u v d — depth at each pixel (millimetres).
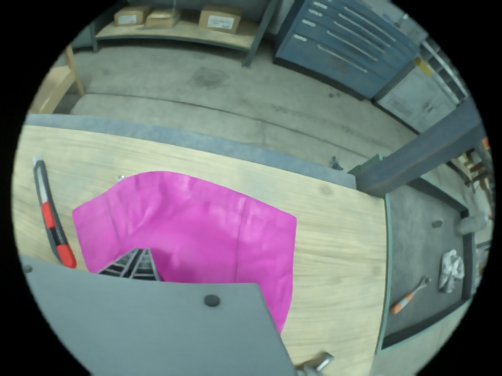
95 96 1134
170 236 198
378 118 1964
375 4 1119
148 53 1389
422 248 456
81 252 186
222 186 262
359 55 1382
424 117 1845
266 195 276
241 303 76
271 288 217
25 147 181
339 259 278
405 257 423
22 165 174
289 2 1391
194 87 1382
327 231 286
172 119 1252
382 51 1225
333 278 266
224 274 194
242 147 315
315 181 306
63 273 65
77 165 212
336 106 1767
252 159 313
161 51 1431
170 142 285
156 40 1469
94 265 182
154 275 112
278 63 1711
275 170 292
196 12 1453
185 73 1407
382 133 1886
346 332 245
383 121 1984
